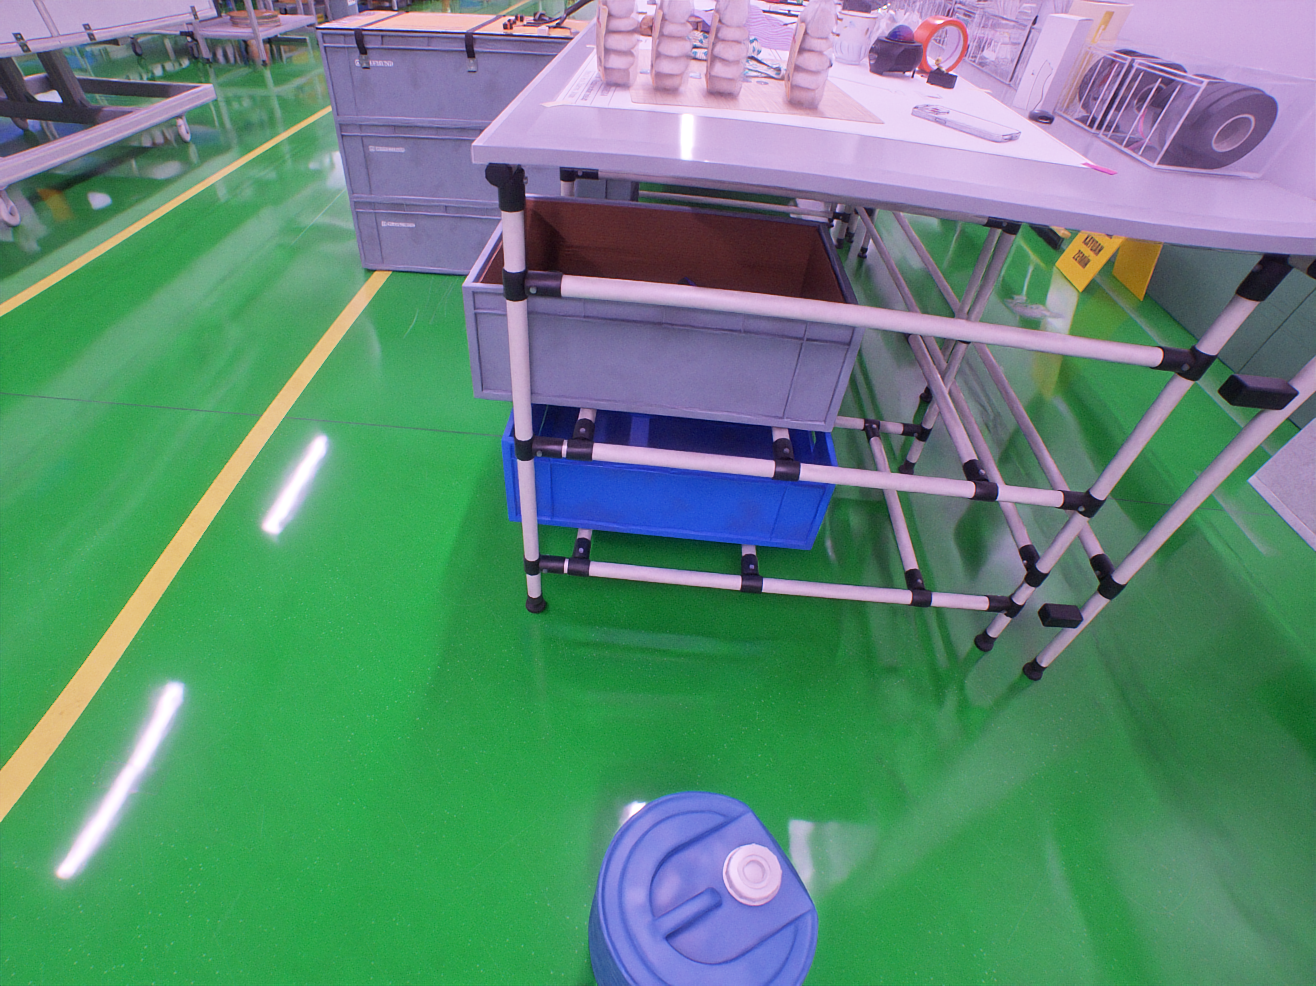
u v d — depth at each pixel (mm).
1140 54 924
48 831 972
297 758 1093
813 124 815
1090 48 1008
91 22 2785
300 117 3961
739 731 1185
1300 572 1540
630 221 1240
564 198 1226
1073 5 1045
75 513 1462
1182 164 850
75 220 2689
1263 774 1149
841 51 1191
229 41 5932
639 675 1261
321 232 2646
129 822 990
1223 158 800
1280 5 843
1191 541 1600
